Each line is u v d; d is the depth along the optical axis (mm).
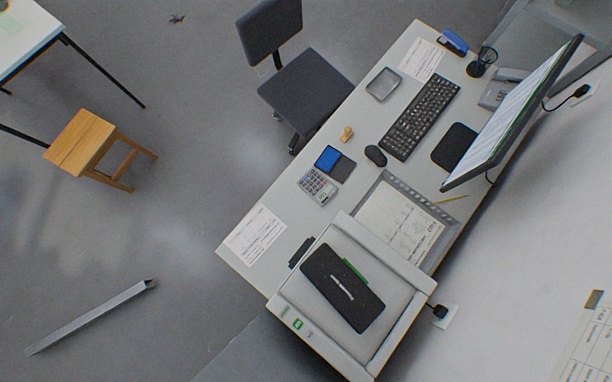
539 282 593
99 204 1867
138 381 1602
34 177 1920
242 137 1976
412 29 1272
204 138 1978
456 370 632
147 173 1917
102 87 2092
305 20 2224
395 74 1199
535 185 880
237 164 1926
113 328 1674
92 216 1847
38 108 2054
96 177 1572
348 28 2199
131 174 1917
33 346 1563
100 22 2243
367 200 1068
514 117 755
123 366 1622
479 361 590
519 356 514
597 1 1054
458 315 769
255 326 824
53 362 1632
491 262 803
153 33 2210
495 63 1478
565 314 490
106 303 1615
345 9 2246
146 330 1669
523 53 1492
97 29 2227
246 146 1959
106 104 2056
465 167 854
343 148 1131
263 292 996
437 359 719
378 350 765
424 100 1156
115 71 2126
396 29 2191
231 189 1882
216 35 2198
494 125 893
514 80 1130
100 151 1499
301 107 1515
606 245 511
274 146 1956
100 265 1767
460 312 770
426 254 1019
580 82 1118
